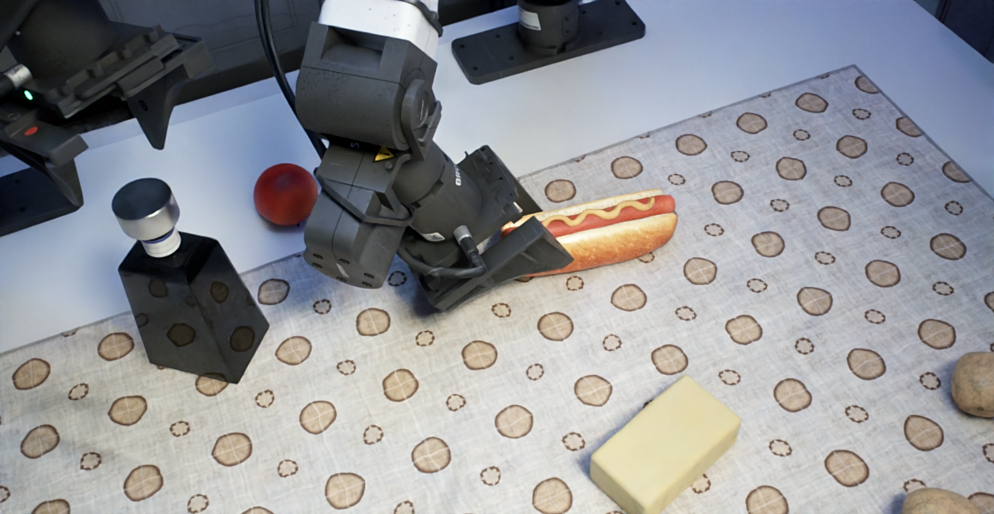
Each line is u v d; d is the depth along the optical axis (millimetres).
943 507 628
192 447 729
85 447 733
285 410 746
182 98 2150
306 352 781
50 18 535
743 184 881
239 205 895
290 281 831
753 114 942
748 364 754
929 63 981
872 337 765
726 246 834
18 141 553
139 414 750
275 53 663
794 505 676
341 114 596
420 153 626
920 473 688
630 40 1025
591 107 961
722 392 739
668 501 670
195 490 705
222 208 893
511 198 727
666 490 652
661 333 777
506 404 741
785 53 1002
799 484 687
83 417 751
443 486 698
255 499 698
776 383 742
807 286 802
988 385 688
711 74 986
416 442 723
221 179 918
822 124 928
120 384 769
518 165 912
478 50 1013
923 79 966
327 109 598
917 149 900
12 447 736
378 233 637
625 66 1000
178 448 729
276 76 670
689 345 769
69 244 873
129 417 749
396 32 586
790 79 975
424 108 617
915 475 687
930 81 963
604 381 750
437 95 984
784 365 752
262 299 819
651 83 981
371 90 587
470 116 961
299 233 868
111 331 804
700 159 905
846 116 934
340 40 617
